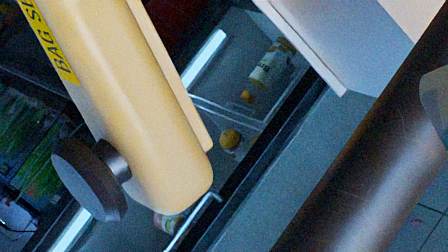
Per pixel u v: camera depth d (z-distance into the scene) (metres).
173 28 3.606
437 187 2.418
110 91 0.637
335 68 0.606
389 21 0.498
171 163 0.671
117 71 0.634
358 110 2.655
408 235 2.387
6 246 3.981
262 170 2.527
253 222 2.545
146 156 0.662
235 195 2.498
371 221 0.240
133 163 0.666
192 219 2.466
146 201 0.689
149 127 0.656
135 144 0.657
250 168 2.511
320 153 2.616
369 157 0.243
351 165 0.244
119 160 0.668
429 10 0.455
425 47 0.252
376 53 0.545
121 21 0.628
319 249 0.238
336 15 0.535
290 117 2.539
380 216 0.241
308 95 2.555
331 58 0.596
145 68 0.645
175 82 0.682
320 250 0.238
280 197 2.575
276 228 2.591
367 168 0.242
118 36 0.629
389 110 0.247
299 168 2.588
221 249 2.509
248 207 2.526
